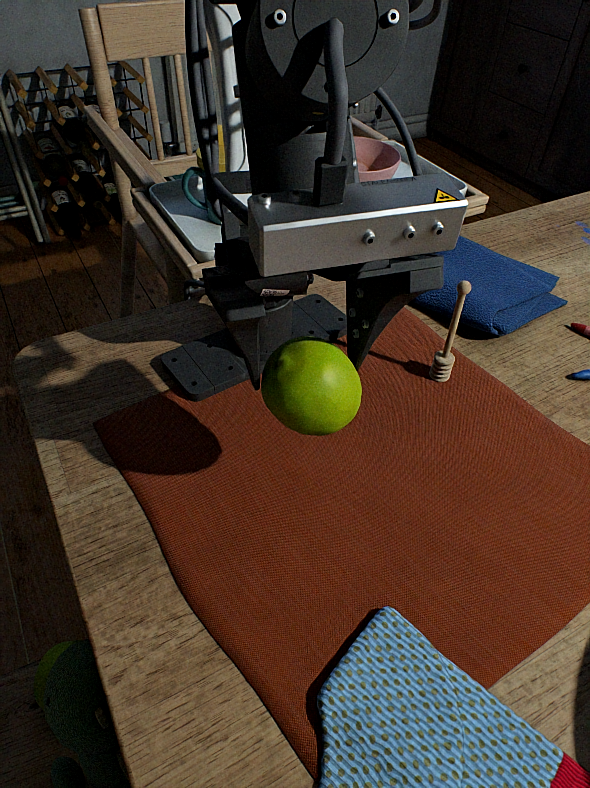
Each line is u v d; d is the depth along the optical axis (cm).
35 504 131.5
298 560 41.3
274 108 25.4
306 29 20.5
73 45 202.8
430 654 36.0
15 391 157.7
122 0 201.3
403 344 59.4
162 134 230.4
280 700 34.5
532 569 41.3
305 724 33.6
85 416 50.9
